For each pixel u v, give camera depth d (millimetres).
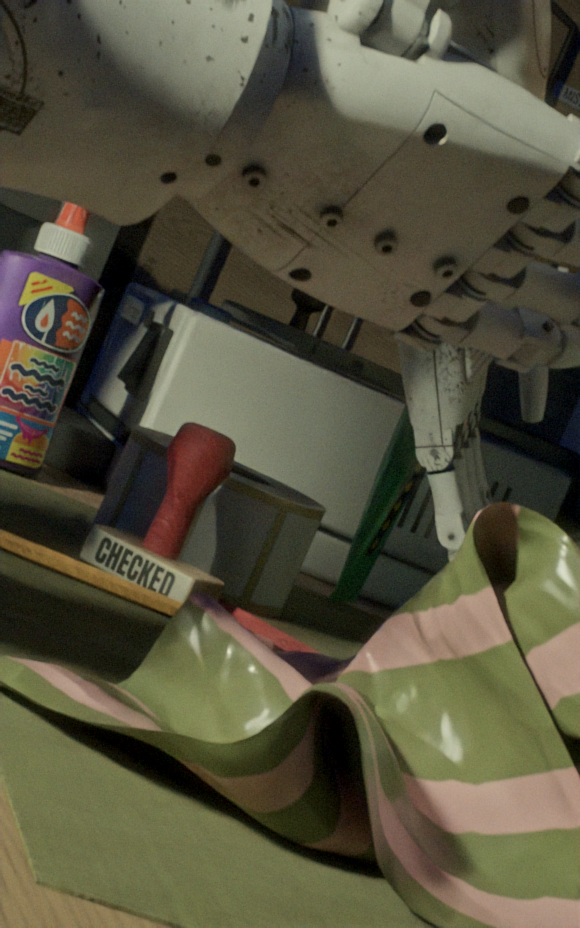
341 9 440
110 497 810
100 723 452
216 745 430
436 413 780
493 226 476
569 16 3216
